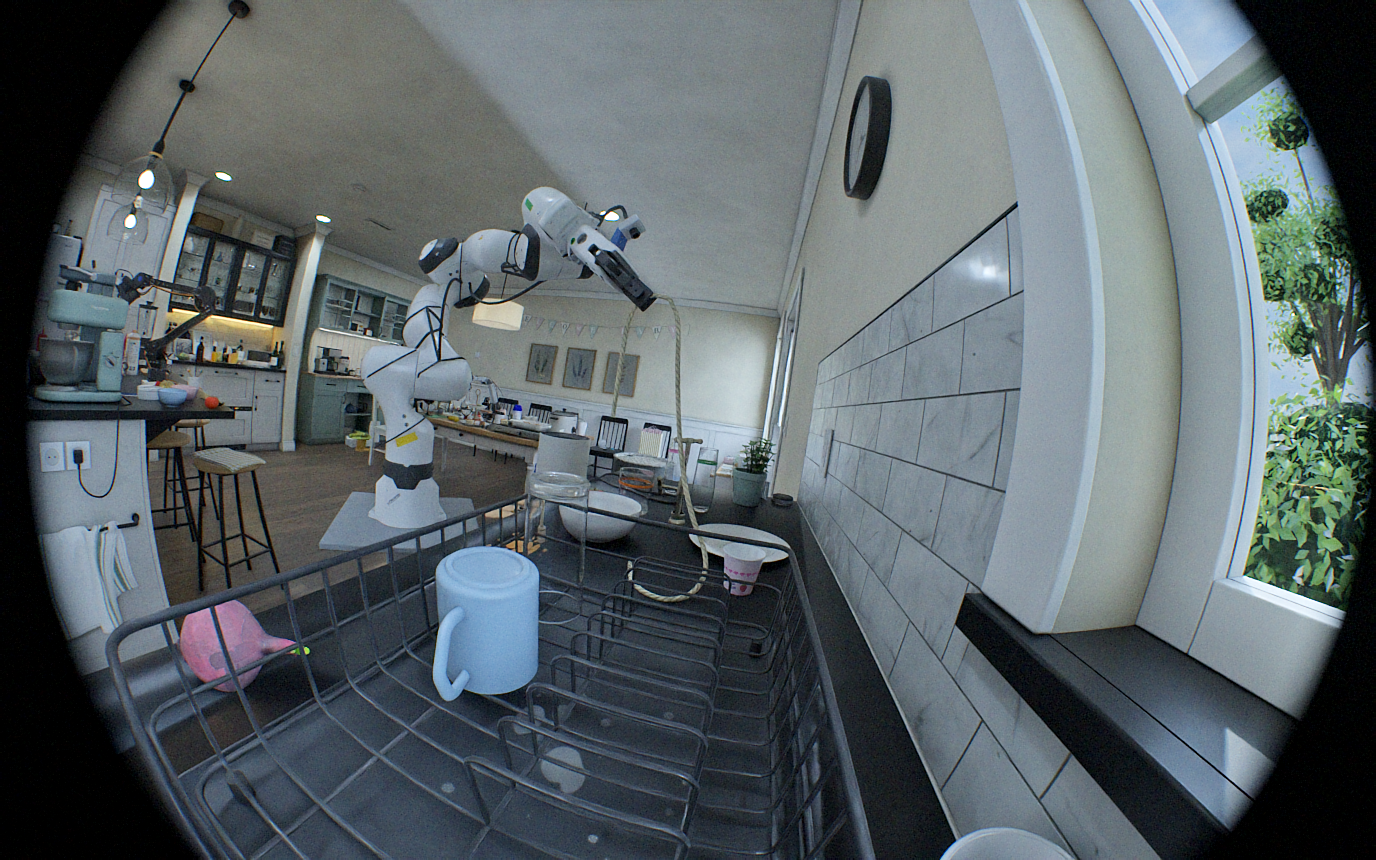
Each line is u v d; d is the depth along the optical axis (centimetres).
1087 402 14.7
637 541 67.0
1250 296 8.0
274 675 14.5
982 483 25.6
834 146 129.5
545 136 173.0
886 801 17.2
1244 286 8.1
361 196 223.7
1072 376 16.0
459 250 78.8
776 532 85.0
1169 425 13.7
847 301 91.1
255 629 13.8
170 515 93.7
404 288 476.5
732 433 491.1
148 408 43.6
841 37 89.9
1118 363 14.5
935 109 36.8
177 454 84.3
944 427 33.8
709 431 495.2
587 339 519.5
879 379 57.2
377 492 64.7
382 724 16.1
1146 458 14.1
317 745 11.7
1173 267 13.3
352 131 140.2
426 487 70.3
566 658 19.3
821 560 69.3
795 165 180.0
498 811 12.4
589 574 50.4
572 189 234.9
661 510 89.9
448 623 18.9
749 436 488.1
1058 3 13.4
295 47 66.0
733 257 330.1
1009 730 14.1
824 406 102.0
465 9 80.9
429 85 119.8
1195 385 12.1
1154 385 13.9
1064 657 12.4
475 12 83.5
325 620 23.3
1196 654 8.1
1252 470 8.2
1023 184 19.8
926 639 27.9
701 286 431.0
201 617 10.1
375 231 302.5
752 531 77.8
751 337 488.3
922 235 44.2
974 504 26.2
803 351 177.7
